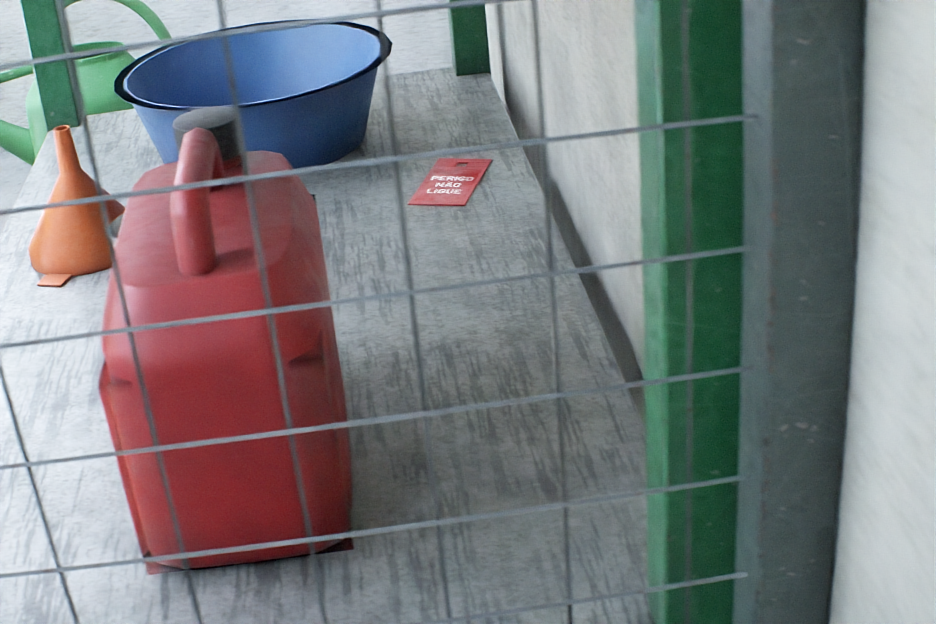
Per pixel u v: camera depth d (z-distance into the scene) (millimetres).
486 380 1056
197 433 819
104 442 1023
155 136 1476
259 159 967
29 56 2164
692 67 607
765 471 606
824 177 540
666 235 645
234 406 813
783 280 560
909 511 532
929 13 452
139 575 874
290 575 863
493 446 974
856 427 587
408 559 868
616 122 1049
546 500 911
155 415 812
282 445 831
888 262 525
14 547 911
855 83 522
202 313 799
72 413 1066
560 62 1282
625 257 1087
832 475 611
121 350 802
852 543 608
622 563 844
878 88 510
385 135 1552
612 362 1062
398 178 542
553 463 948
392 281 1221
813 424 596
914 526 528
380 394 1051
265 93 1667
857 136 533
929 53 457
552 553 860
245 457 830
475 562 859
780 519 619
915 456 519
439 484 938
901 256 510
